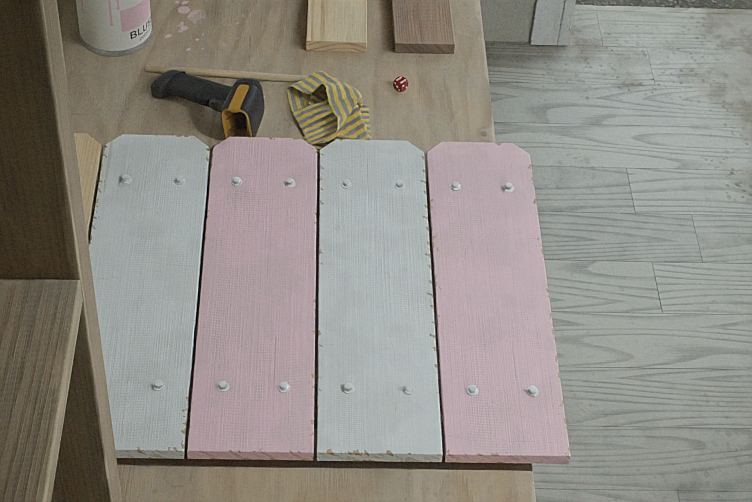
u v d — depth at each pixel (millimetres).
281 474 1669
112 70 2145
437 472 1681
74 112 2078
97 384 980
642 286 2987
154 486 1651
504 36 3508
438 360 1795
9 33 761
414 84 2153
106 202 1907
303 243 1872
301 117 2076
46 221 860
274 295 1809
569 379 2811
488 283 1838
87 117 2072
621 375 2824
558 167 3221
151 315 1778
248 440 1657
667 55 3509
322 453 1651
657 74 3458
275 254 1857
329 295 1813
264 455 1652
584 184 3187
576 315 2925
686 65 3486
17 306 878
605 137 3296
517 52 3492
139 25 2151
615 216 3123
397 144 2009
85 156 1965
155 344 1747
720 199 3173
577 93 3397
